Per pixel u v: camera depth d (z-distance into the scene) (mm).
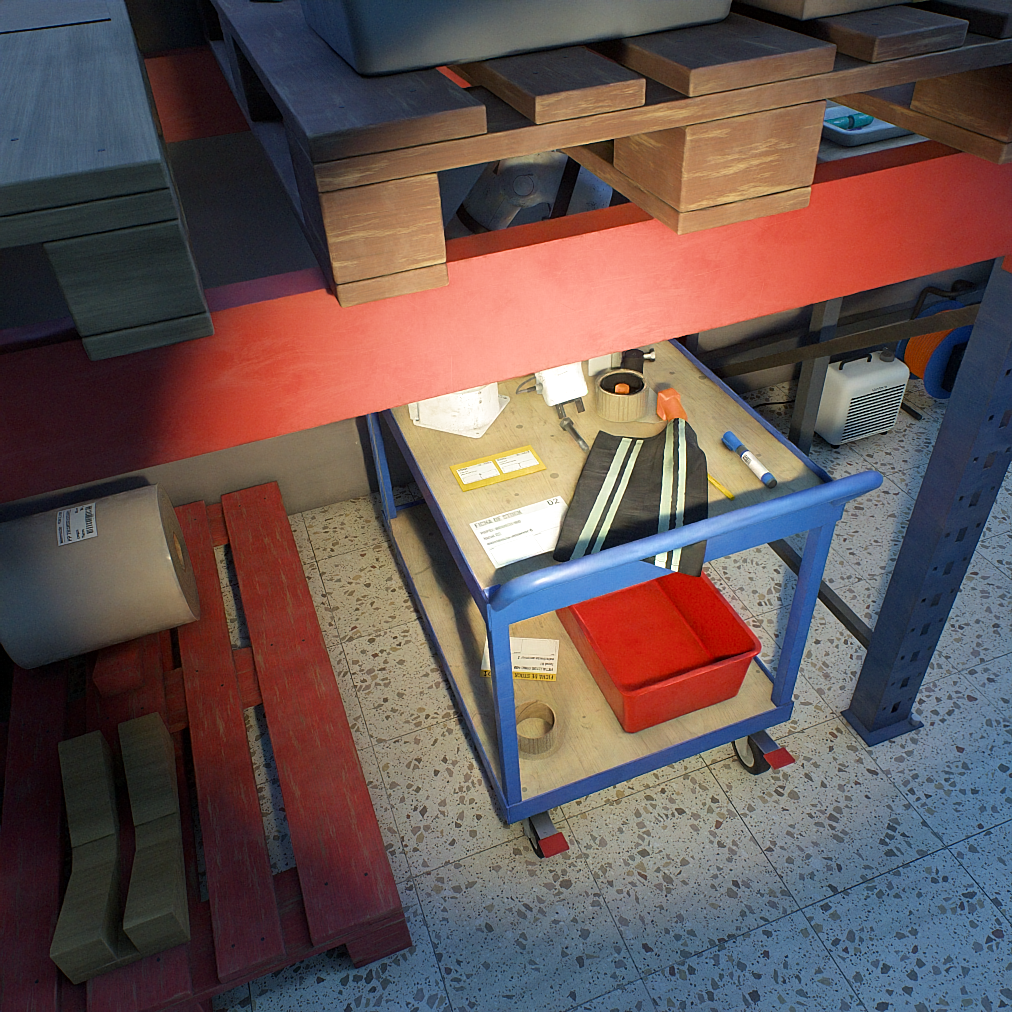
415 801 1668
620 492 1304
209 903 1413
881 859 1529
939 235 1003
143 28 1597
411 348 848
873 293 2626
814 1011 1352
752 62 744
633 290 899
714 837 1577
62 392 755
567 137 726
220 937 1348
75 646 1696
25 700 1732
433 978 1420
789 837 1569
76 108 747
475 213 1367
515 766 1385
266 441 2195
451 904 1511
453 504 1309
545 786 1485
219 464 2187
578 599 1188
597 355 933
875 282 1012
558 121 717
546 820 1498
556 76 740
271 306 774
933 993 1362
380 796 1681
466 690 1652
